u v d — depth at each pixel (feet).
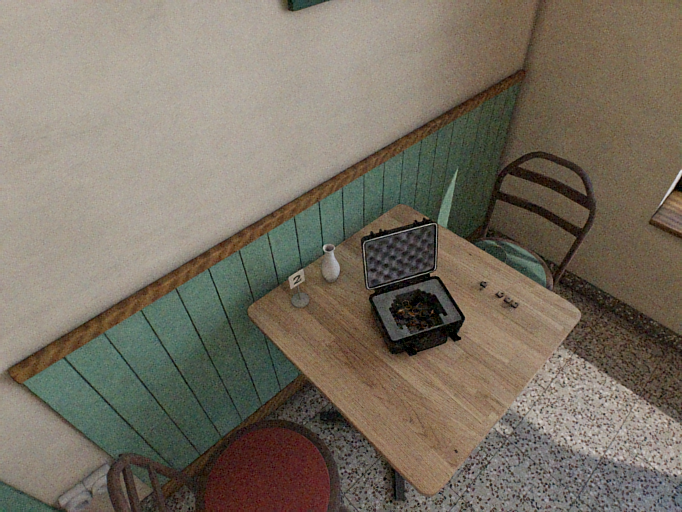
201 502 3.672
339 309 3.947
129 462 3.091
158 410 4.084
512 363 3.491
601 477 5.005
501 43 5.018
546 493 4.923
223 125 3.007
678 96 4.562
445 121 4.881
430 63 4.274
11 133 2.136
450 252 4.393
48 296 2.745
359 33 3.424
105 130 2.464
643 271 5.936
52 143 2.299
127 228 2.901
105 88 2.344
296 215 4.007
